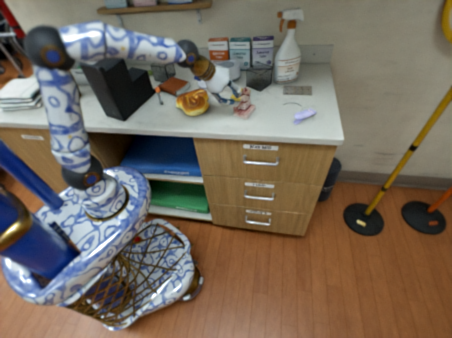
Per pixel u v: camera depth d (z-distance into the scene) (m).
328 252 1.423
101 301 0.902
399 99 1.215
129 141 1.459
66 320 1.345
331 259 1.396
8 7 1.283
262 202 1.217
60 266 0.734
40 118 1.098
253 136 0.879
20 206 0.623
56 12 1.224
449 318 1.165
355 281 1.311
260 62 1.128
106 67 0.876
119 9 1.105
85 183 0.710
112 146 1.305
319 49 1.095
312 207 1.165
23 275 0.734
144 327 1.282
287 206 1.200
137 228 0.864
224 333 1.226
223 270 1.424
